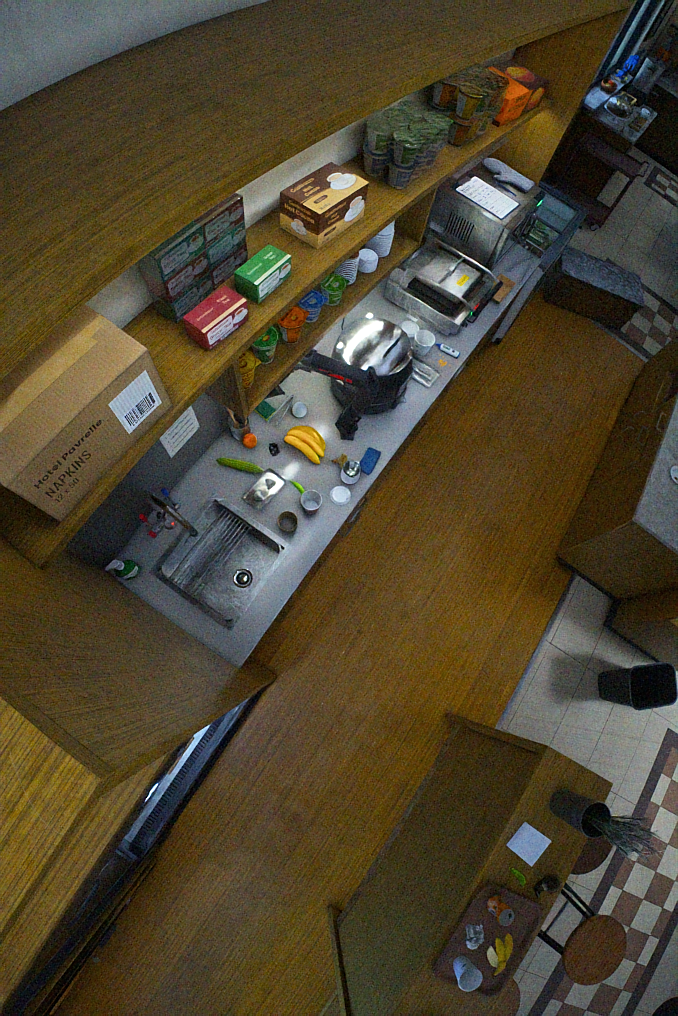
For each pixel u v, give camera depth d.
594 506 2.751
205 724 0.689
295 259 1.102
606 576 2.747
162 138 0.471
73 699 0.378
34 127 0.439
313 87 0.563
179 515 1.294
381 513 2.809
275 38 0.596
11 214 0.396
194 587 1.750
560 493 3.138
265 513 1.727
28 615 0.494
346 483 1.810
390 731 2.459
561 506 3.109
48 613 0.566
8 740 0.276
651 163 5.107
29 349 0.386
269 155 0.504
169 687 0.677
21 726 0.282
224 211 0.865
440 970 1.178
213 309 0.935
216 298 0.945
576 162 4.010
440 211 2.029
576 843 1.388
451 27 0.738
